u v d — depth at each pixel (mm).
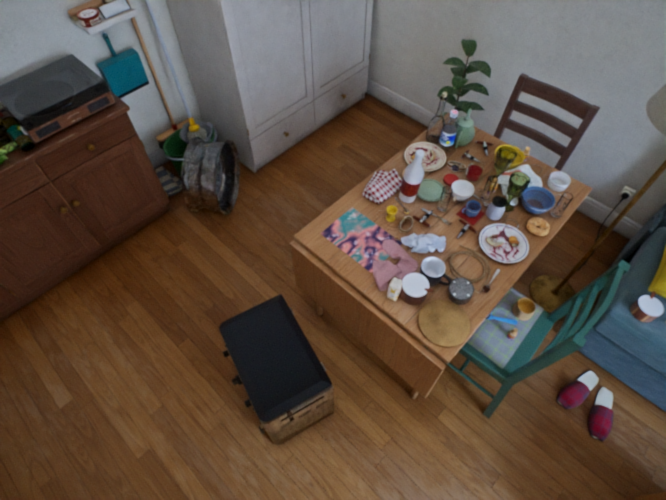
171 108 2950
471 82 2856
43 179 2103
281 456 2016
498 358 1807
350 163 3134
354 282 1692
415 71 3133
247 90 2563
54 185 2162
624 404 2129
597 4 2092
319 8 2615
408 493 1921
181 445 2049
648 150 2327
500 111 2832
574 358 2268
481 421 2093
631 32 2062
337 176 3060
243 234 2773
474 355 1817
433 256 1758
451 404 2141
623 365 2069
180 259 2667
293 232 2777
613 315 1942
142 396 2185
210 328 2397
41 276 2414
